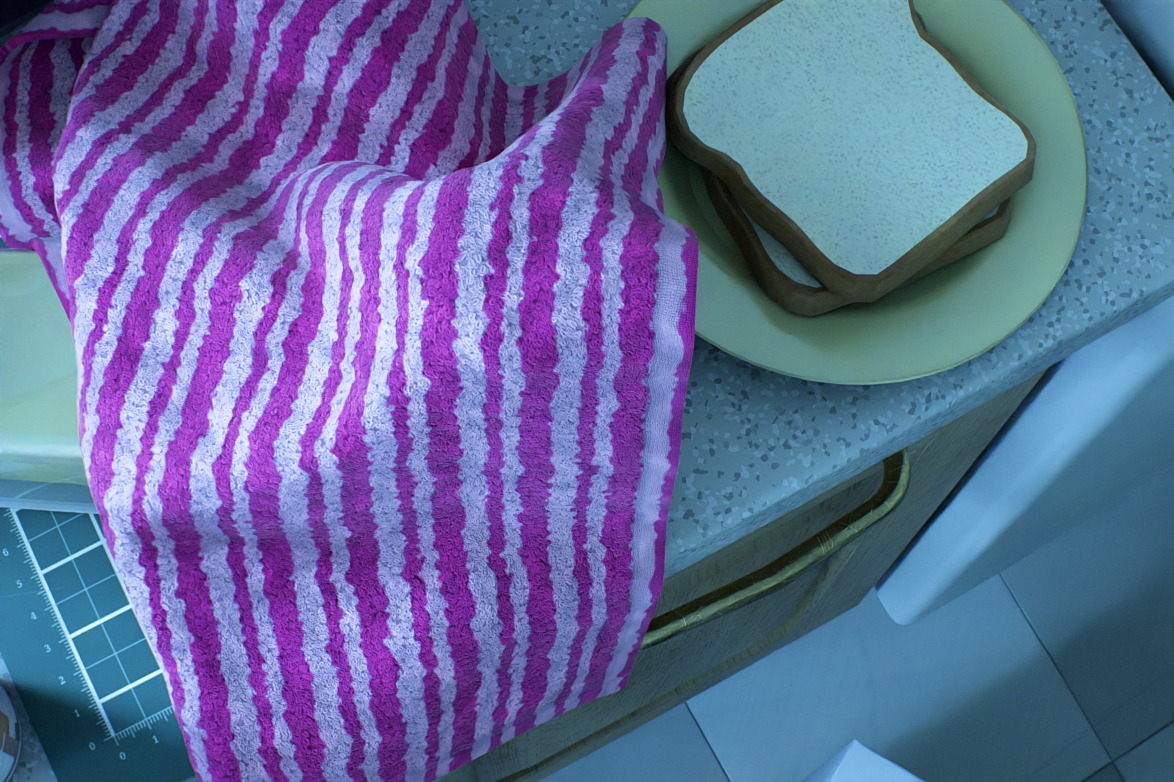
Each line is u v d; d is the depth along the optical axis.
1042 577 1.532
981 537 1.141
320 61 0.586
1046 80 0.647
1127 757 1.476
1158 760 1.476
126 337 0.543
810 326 0.610
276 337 0.535
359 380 0.519
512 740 1.085
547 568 0.577
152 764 0.561
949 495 1.157
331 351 0.529
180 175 0.574
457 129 0.601
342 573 0.561
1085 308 0.634
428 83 0.596
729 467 0.608
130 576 0.548
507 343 0.497
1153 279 0.639
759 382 0.619
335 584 0.561
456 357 0.501
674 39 0.649
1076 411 0.912
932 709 1.488
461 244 0.505
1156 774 1.472
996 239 0.623
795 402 0.617
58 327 0.571
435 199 0.514
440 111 0.596
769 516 0.626
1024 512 1.085
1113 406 0.882
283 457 0.521
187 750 0.554
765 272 0.609
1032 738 1.481
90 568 0.584
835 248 0.597
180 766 0.561
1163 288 0.647
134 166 0.570
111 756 0.561
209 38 0.602
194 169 0.584
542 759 1.239
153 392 0.538
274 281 0.538
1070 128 0.640
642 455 0.543
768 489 0.606
